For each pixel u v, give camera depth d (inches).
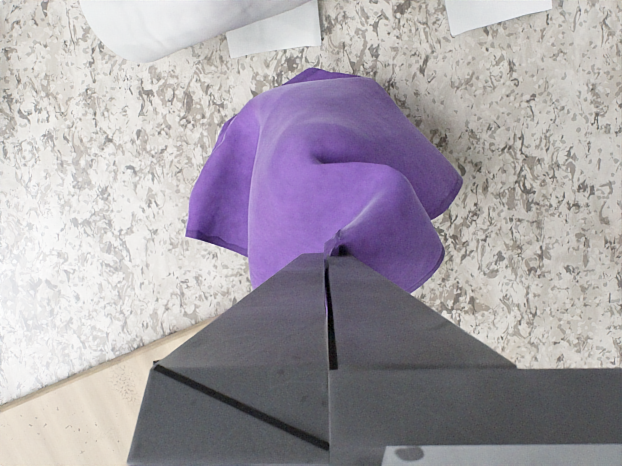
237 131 9.72
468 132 10.11
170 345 10.12
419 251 6.39
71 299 10.59
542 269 10.42
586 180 10.20
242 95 10.07
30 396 10.39
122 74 10.05
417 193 7.76
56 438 10.37
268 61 9.99
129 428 10.33
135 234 10.42
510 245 10.37
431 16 9.87
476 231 10.34
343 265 4.71
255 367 2.00
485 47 9.92
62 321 10.65
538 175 10.20
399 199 5.94
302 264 4.81
